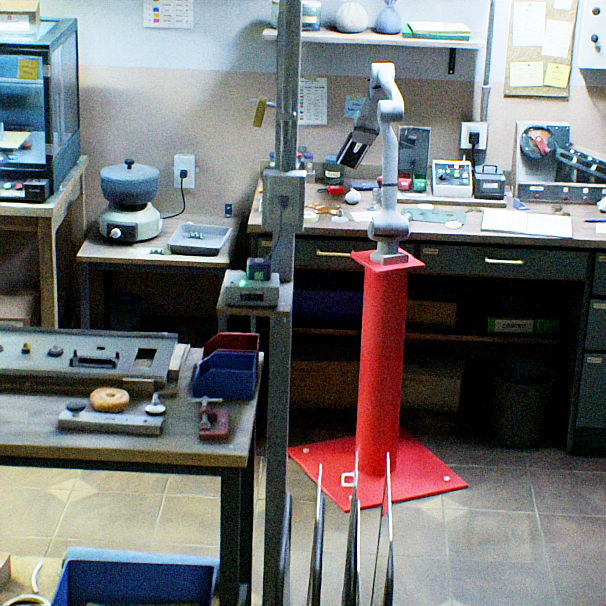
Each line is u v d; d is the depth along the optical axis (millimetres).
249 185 5044
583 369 4646
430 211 4666
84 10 4842
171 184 5054
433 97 4905
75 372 3205
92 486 4472
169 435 3030
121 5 4831
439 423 4972
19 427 3040
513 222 4564
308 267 4573
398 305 4373
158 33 4861
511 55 4831
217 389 3196
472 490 4533
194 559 3561
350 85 4901
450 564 4120
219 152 5005
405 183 4790
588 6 4687
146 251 4689
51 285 4575
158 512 4338
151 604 3482
